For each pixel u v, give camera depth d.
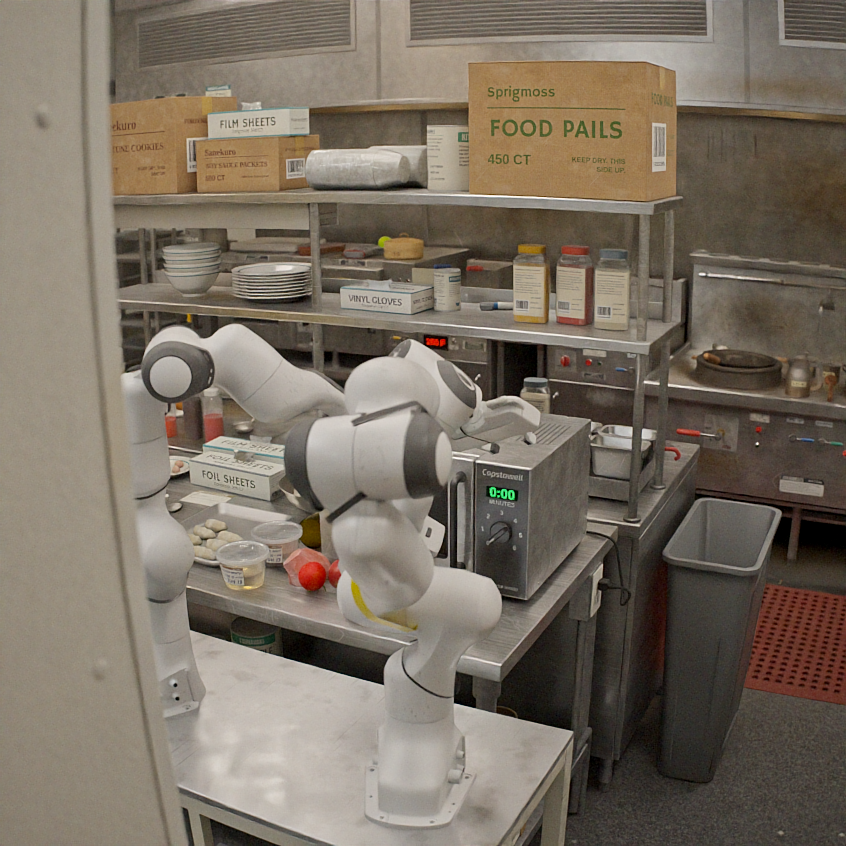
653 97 2.261
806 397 4.196
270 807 1.525
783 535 4.640
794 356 4.871
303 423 1.293
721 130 4.812
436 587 1.466
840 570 4.225
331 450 1.251
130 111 2.929
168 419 3.279
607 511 2.600
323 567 2.163
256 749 1.686
